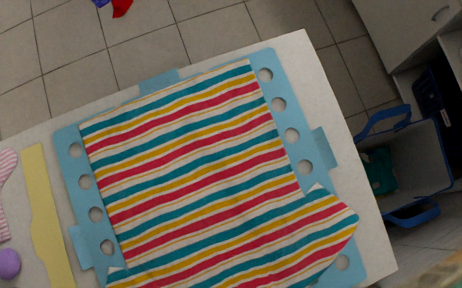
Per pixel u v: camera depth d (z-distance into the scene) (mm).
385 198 1462
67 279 698
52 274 698
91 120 745
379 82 1560
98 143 739
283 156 747
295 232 721
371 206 747
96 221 725
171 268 695
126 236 711
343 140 768
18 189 730
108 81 1522
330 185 744
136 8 1583
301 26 1591
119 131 744
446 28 1046
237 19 1586
